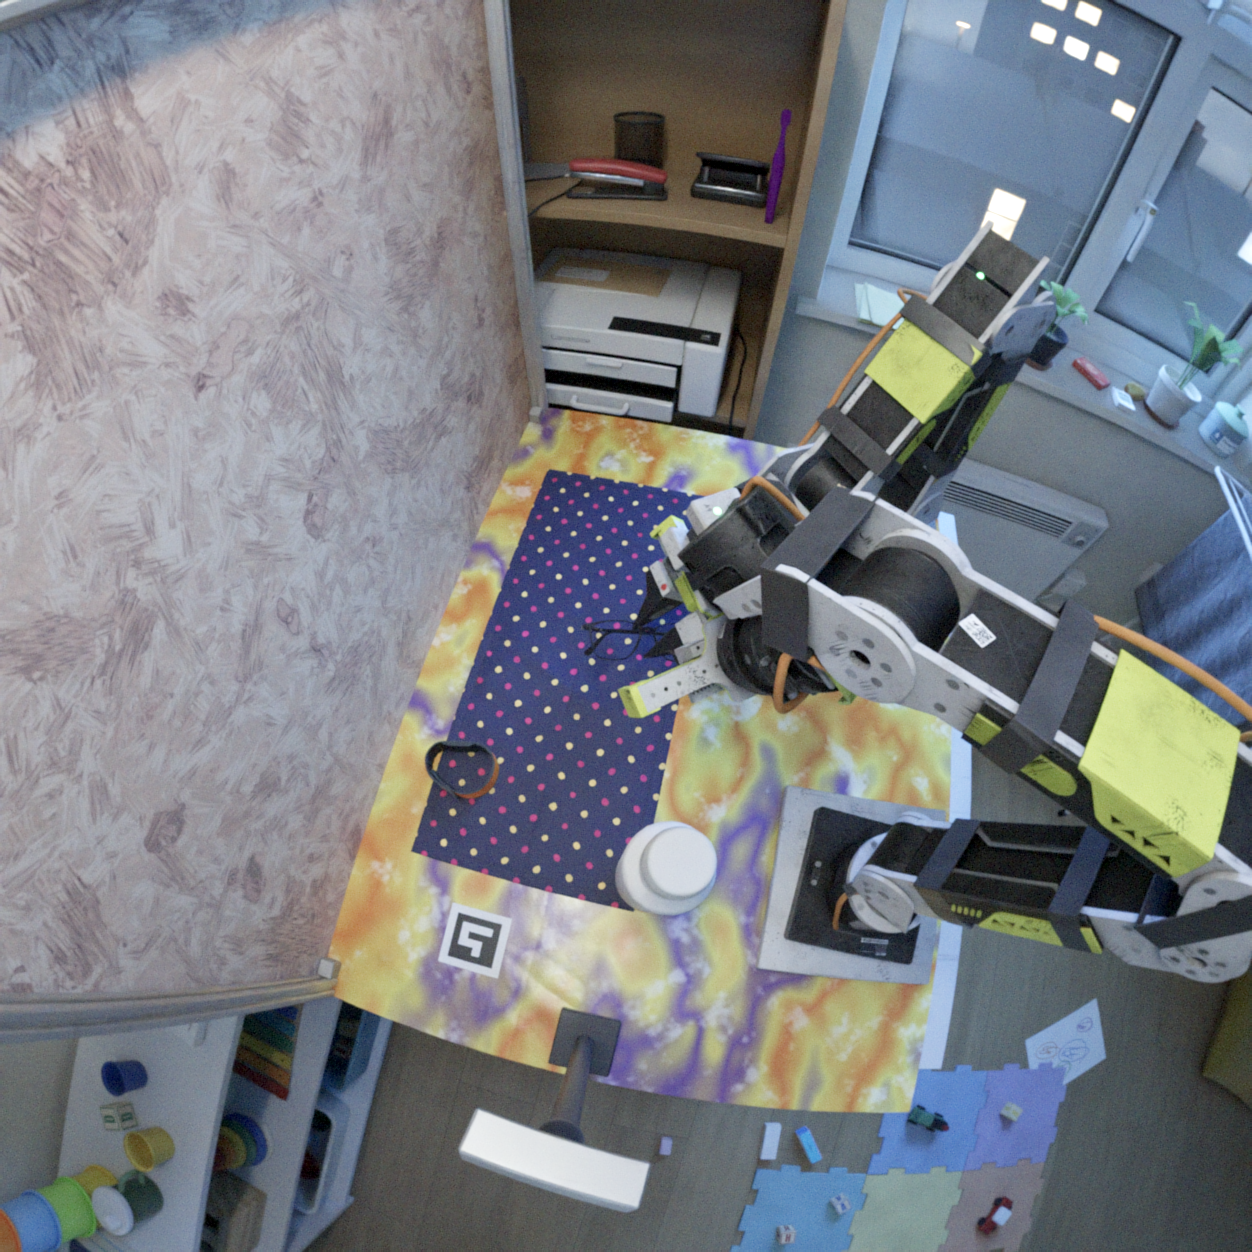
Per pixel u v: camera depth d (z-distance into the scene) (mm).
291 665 401
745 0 497
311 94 225
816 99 453
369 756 557
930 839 391
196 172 183
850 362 1094
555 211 671
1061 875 263
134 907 248
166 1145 433
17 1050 391
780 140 536
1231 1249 556
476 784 593
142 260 179
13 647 166
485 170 471
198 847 311
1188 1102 892
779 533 293
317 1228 736
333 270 325
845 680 263
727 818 581
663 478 789
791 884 538
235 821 351
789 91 619
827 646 256
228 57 157
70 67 90
